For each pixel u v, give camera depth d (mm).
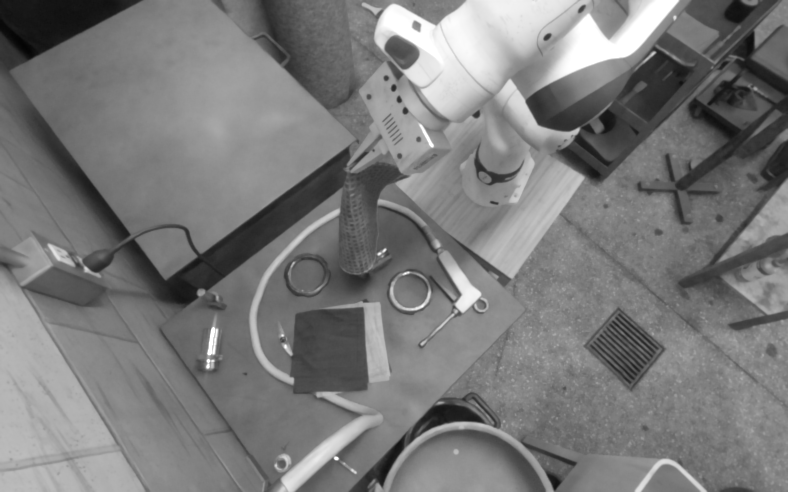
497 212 1062
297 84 1043
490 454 732
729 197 1982
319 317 813
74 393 456
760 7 1398
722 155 1690
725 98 2053
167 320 907
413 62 366
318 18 1649
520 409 1615
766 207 1737
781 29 1846
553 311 1762
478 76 361
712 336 1733
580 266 1840
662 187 1962
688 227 1919
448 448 736
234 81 1044
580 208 1947
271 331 821
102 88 1029
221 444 679
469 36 348
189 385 746
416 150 420
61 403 426
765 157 2070
